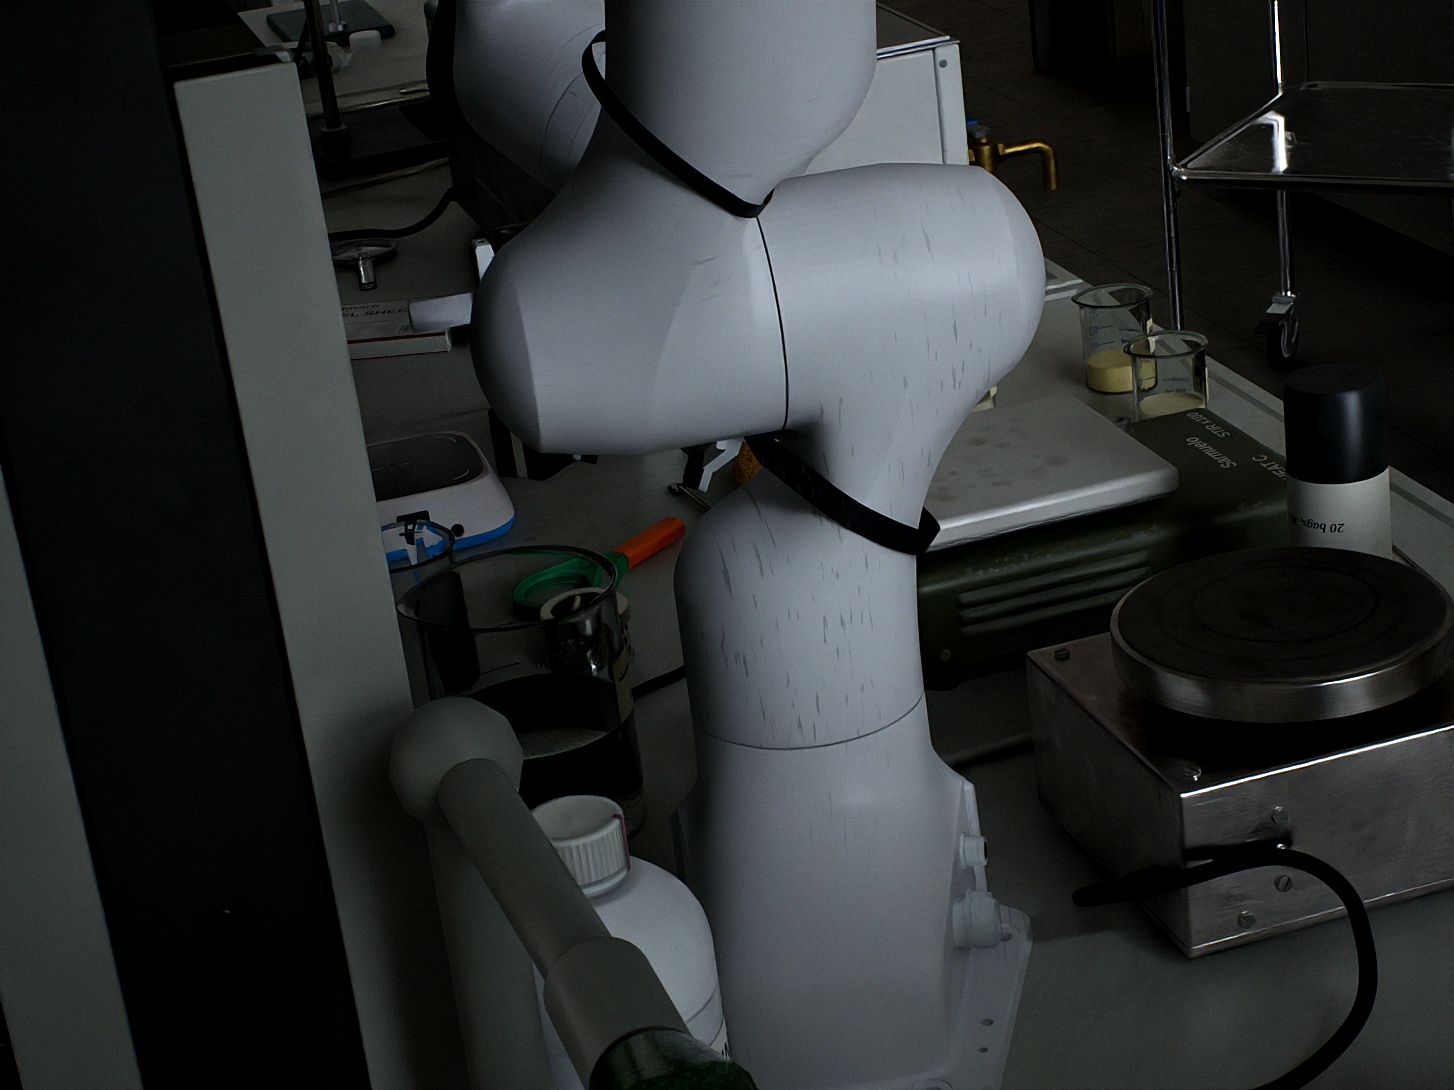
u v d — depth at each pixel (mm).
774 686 1286
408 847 977
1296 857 1326
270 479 919
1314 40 5091
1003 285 1241
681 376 1220
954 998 1302
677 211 1176
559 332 1212
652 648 1762
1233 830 1324
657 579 1863
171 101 879
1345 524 1518
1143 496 1646
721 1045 1099
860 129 2305
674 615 1805
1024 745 1572
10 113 858
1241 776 1318
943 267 1232
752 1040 1272
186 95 872
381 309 2436
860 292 1225
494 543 1956
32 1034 958
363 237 2722
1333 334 4822
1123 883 1314
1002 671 1673
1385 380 4591
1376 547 1528
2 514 897
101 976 958
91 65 860
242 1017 978
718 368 1222
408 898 983
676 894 1086
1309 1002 1312
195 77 875
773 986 1266
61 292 879
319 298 904
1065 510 1633
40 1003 955
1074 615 1651
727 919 1290
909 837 1302
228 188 885
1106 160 5989
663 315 1200
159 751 938
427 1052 1005
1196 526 1658
